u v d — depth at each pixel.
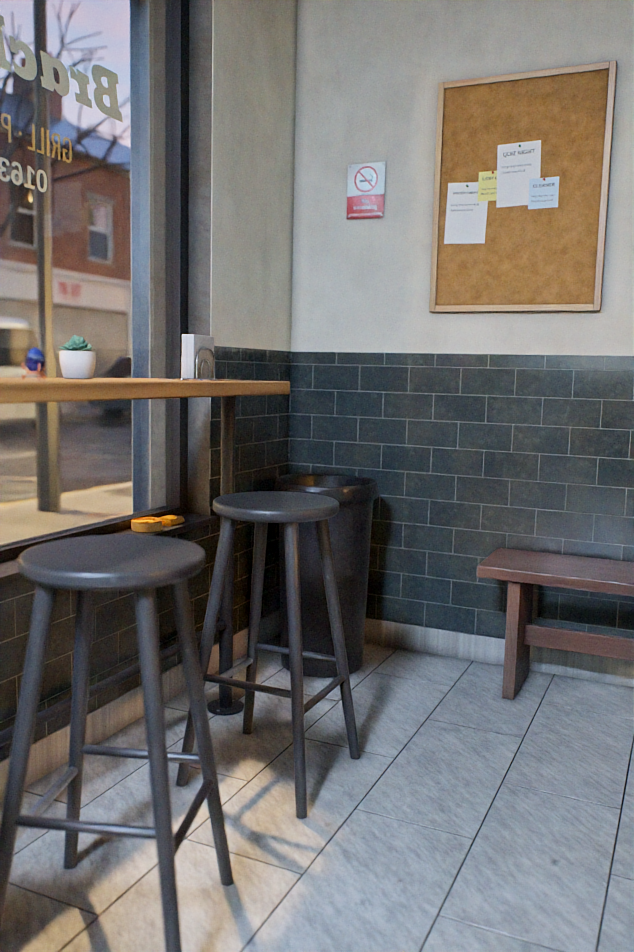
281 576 2.958
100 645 2.349
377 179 3.075
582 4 2.728
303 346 3.279
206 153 2.691
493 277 2.926
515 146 2.846
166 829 1.384
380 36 3.018
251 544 3.125
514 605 2.711
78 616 1.609
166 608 2.638
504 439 2.990
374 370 3.167
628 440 2.816
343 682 2.255
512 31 2.828
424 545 3.160
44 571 1.352
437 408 3.080
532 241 2.858
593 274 2.788
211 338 2.462
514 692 2.749
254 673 2.386
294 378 3.311
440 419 3.080
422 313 3.065
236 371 2.927
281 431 3.282
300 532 2.844
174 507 2.812
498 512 3.028
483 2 2.857
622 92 2.707
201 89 2.673
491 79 2.848
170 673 2.676
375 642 3.282
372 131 3.069
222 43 2.687
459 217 2.952
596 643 2.736
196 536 2.768
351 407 3.223
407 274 3.072
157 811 1.383
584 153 2.758
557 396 2.897
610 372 2.816
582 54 2.745
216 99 2.680
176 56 2.642
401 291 3.089
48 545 1.530
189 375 2.361
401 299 3.092
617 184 2.743
